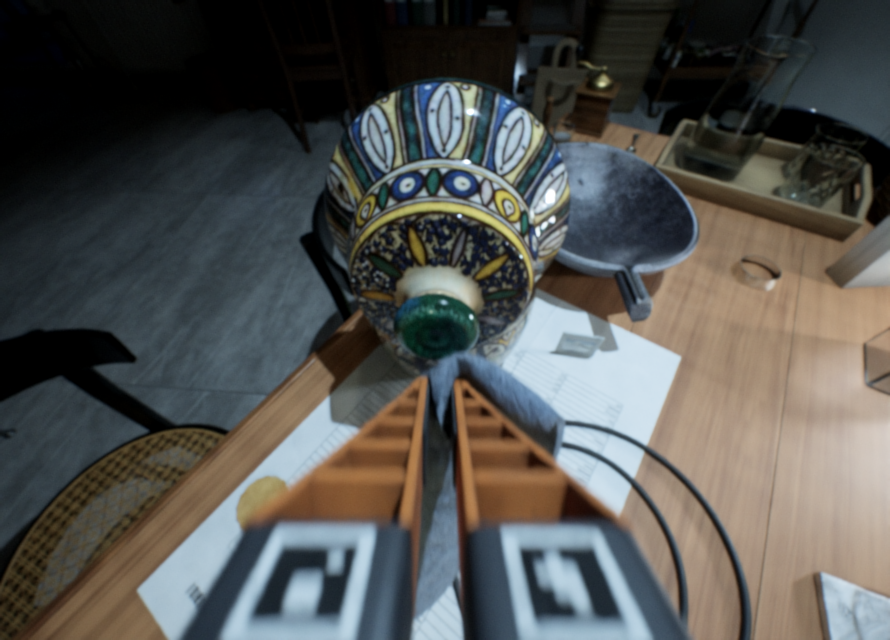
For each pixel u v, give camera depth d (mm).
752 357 479
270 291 1597
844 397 442
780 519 364
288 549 61
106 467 704
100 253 1776
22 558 614
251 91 2615
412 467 84
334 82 2387
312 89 2572
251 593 54
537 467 91
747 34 2517
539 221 275
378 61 2790
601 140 841
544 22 2557
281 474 400
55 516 653
